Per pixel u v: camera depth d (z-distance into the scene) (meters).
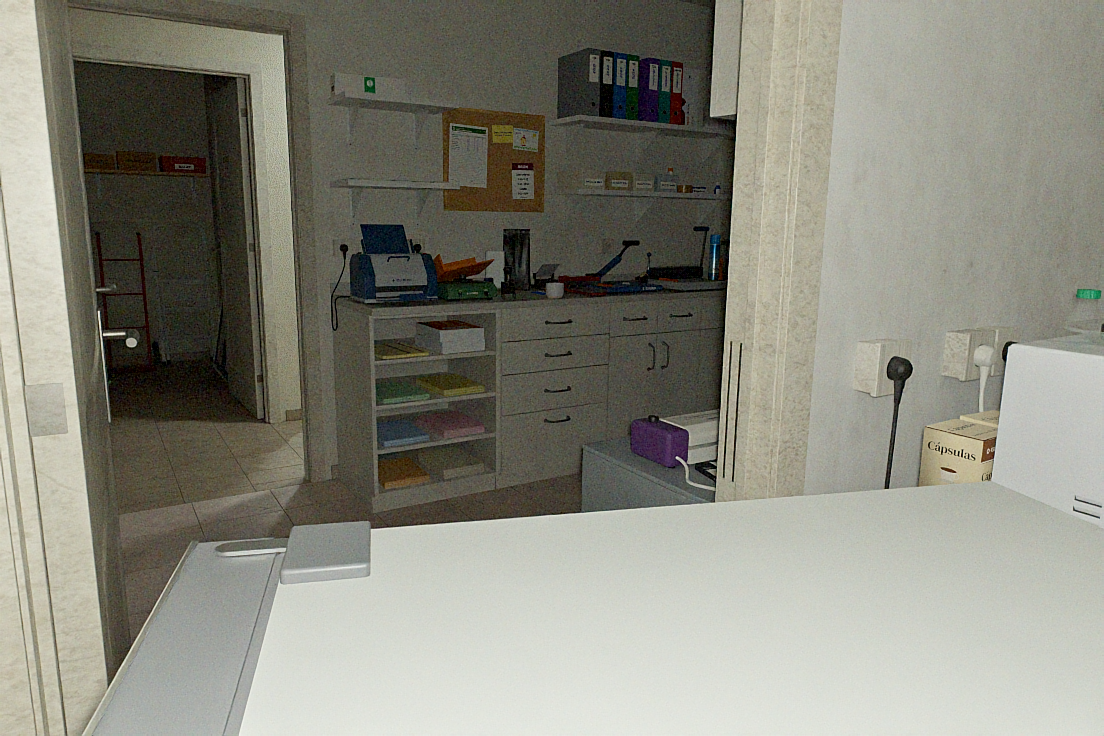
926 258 1.227
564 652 0.429
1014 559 0.557
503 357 3.392
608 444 1.837
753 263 1.082
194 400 5.186
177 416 4.767
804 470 1.135
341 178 3.451
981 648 0.439
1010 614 0.478
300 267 3.421
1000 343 1.313
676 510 0.643
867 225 1.134
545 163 3.998
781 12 1.016
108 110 6.017
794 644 0.441
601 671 0.412
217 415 4.804
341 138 3.421
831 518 0.630
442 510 3.288
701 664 0.419
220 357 6.198
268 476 3.688
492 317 3.389
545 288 3.846
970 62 1.202
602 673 0.410
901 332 1.225
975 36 1.198
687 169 4.515
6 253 0.615
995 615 0.476
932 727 0.369
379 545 0.566
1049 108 1.348
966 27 1.182
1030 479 0.899
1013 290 1.386
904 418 1.270
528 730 0.363
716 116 1.449
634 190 4.007
